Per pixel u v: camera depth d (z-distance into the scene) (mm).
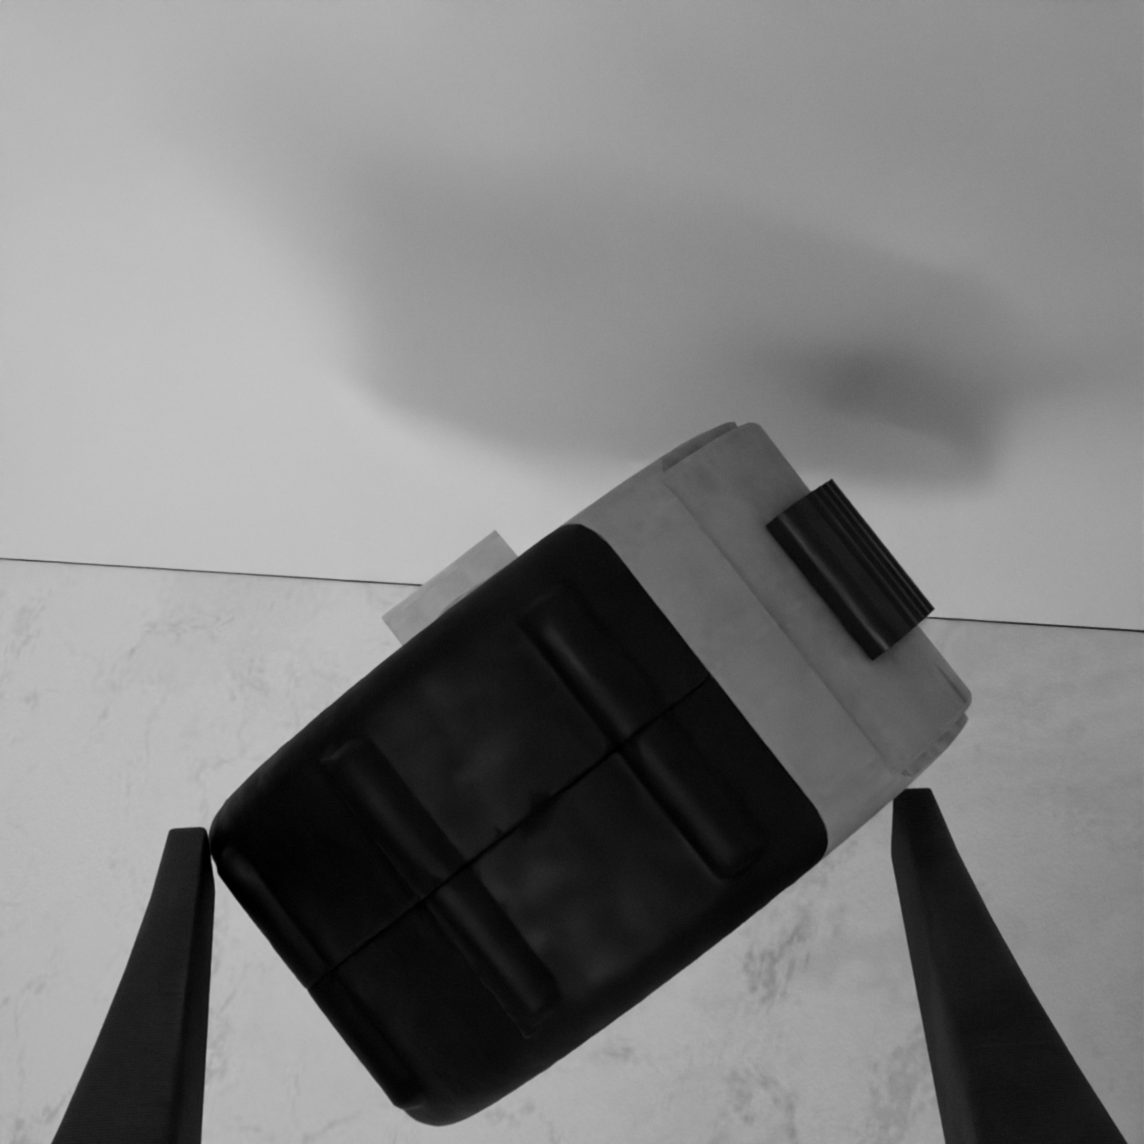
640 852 274
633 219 314
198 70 302
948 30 260
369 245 337
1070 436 345
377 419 394
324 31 287
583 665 274
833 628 288
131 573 494
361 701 279
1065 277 303
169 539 473
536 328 350
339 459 414
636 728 274
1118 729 404
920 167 287
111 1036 272
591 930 275
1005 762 410
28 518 479
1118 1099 386
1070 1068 263
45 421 427
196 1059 279
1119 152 275
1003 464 358
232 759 470
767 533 290
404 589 467
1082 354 321
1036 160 280
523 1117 424
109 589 495
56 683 493
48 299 378
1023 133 275
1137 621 404
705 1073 413
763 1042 411
